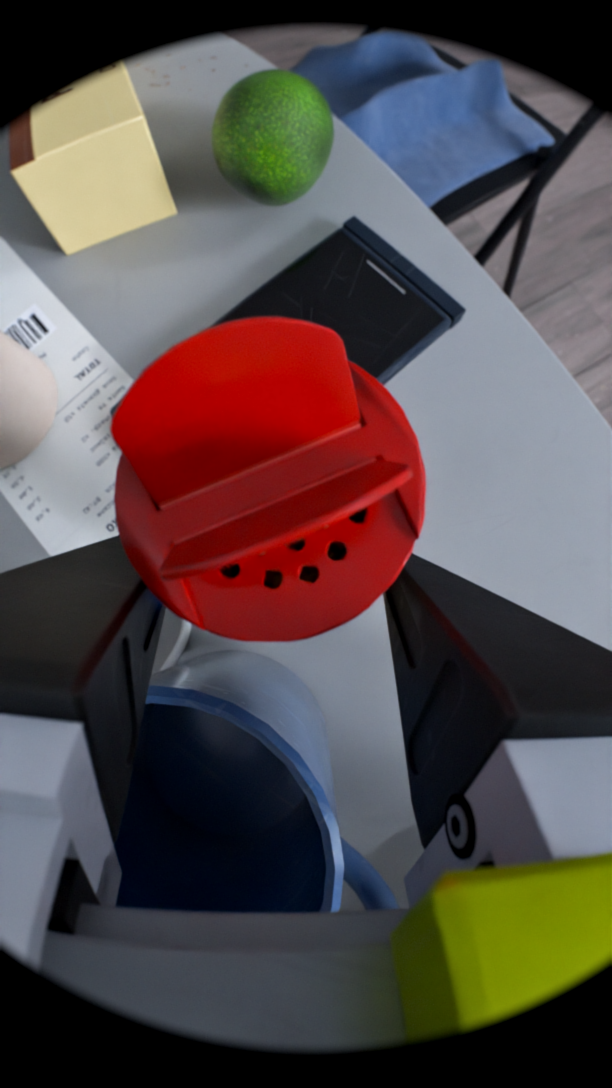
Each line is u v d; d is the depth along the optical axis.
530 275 1.013
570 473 0.198
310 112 0.166
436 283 0.201
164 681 0.101
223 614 0.063
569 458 0.199
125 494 0.064
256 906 0.120
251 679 0.126
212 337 0.052
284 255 0.213
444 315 0.199
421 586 0.081
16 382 0.172
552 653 0.061
